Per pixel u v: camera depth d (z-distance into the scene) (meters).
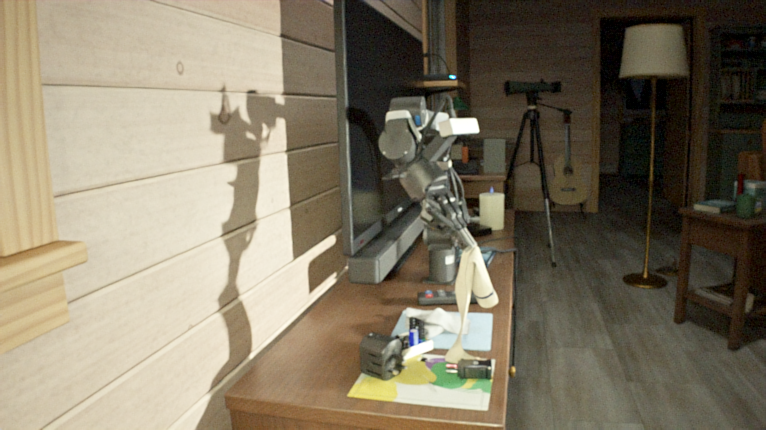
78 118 0.566
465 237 0.912
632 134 7.946
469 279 0.900
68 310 0.539
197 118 0.799
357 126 1.168
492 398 0.801
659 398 1.837
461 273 0.939
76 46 0.557
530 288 3.143
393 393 0.826
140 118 0.670
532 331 2.520
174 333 0.746
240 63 0.922
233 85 0.901
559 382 2.016
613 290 3.029
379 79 1.347
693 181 5.092
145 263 0.685
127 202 0.650
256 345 0.995
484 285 0.905
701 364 2.062
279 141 1.087
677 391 1.873
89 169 0.585
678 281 2.468
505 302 1.215
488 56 5.409
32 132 0.488
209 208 0.838
